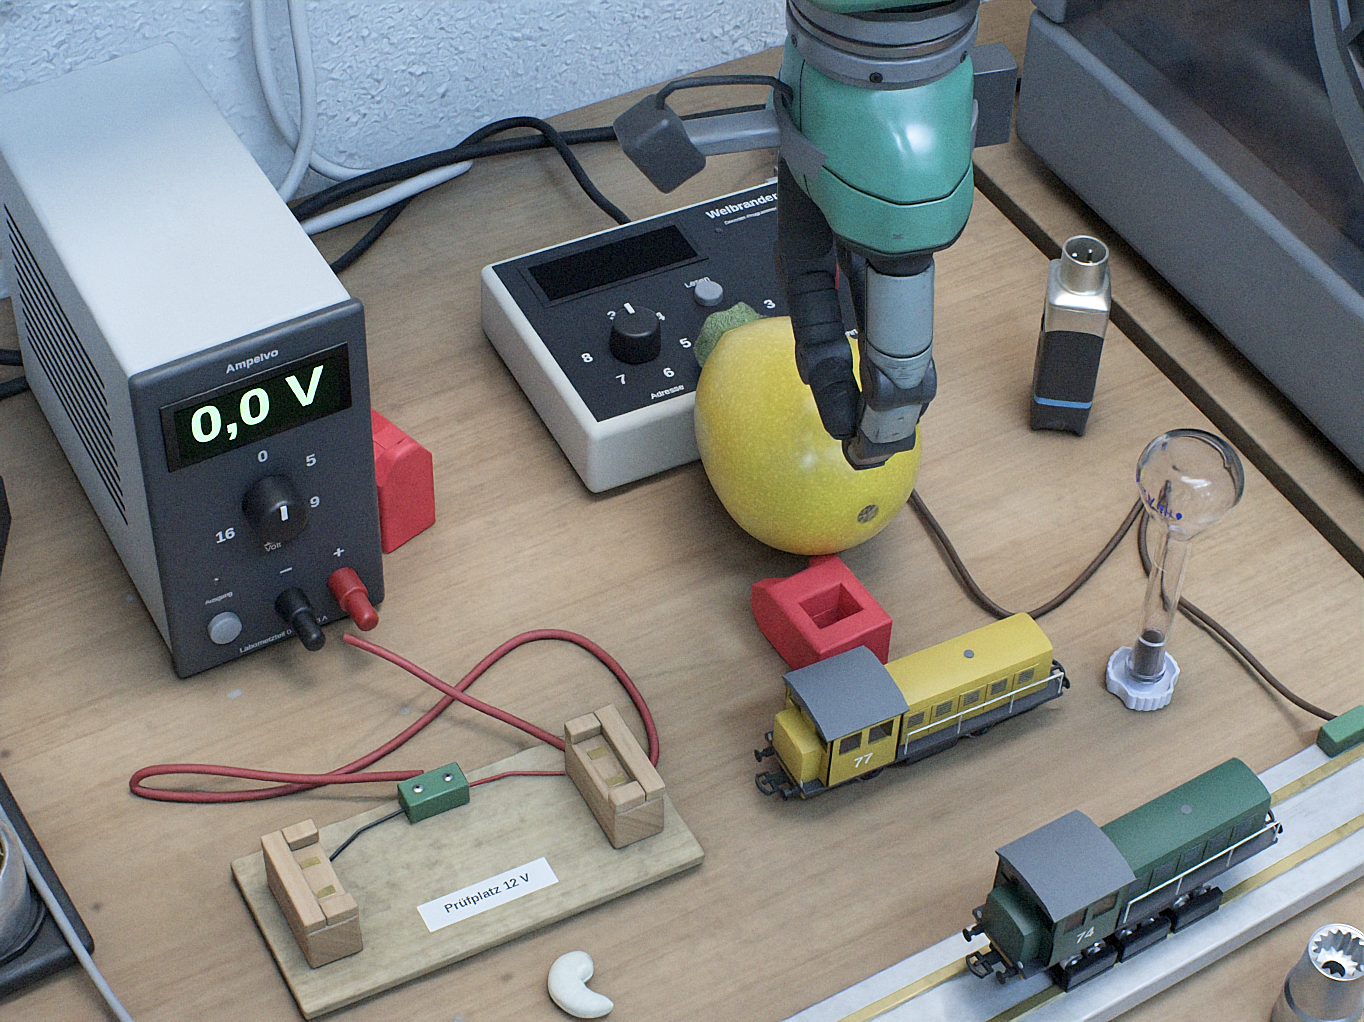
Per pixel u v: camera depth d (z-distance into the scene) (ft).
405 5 3.693
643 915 2.900
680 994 2.823
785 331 3.169
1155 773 3.068
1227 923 2.848
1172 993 2.836
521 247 3.743
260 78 3.577
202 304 2.856
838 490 3.082
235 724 3.081
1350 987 2.684
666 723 3.105
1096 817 3.017
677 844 2.935
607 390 3.330
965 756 3.081
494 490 3.382
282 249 2.928
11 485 3.362
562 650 3.185
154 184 3.010
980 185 3.936
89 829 2.957
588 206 3.816
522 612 3.228
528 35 3.856
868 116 2.470
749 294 3.476
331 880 2.799
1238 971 2.859
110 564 3.264
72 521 3.317
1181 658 3.203
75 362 3.053
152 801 2.991
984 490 3.409
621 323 3.351
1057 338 3.358
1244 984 2.845
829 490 3.080
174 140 3.073
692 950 2.867
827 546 3.154
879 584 3.281
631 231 3.566
